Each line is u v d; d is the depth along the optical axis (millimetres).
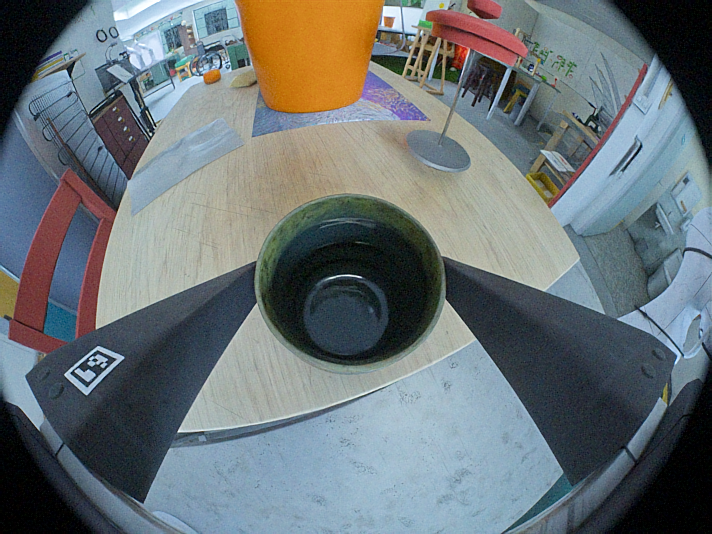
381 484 180
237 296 74
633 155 378
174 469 151
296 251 123
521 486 151
